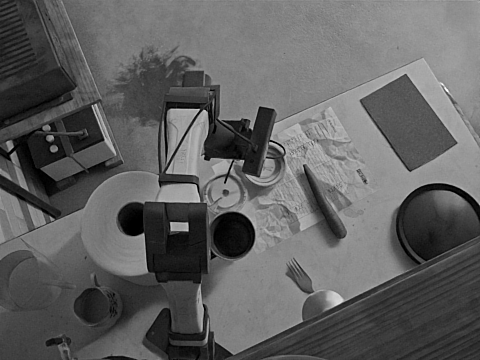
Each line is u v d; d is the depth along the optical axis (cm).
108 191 109.3
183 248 87.9
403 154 129.6
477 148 129.8
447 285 55.8
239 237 121.0
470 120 225.8
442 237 122.2
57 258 125.3
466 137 130.8
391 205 126.4
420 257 121.2
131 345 118.9
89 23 246.2
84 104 169.3
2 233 156.5
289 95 232.0
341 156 130.3
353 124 132.8
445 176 128.0
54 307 122.0
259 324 119.4
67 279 123.8
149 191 109.0
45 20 162.6
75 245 126.1
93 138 200.4
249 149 106.8
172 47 241.0
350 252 123.4
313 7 244.7
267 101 231.5
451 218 123.4
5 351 119.5
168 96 98.7
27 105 165.6
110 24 245.6
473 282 55.8
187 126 95.5
